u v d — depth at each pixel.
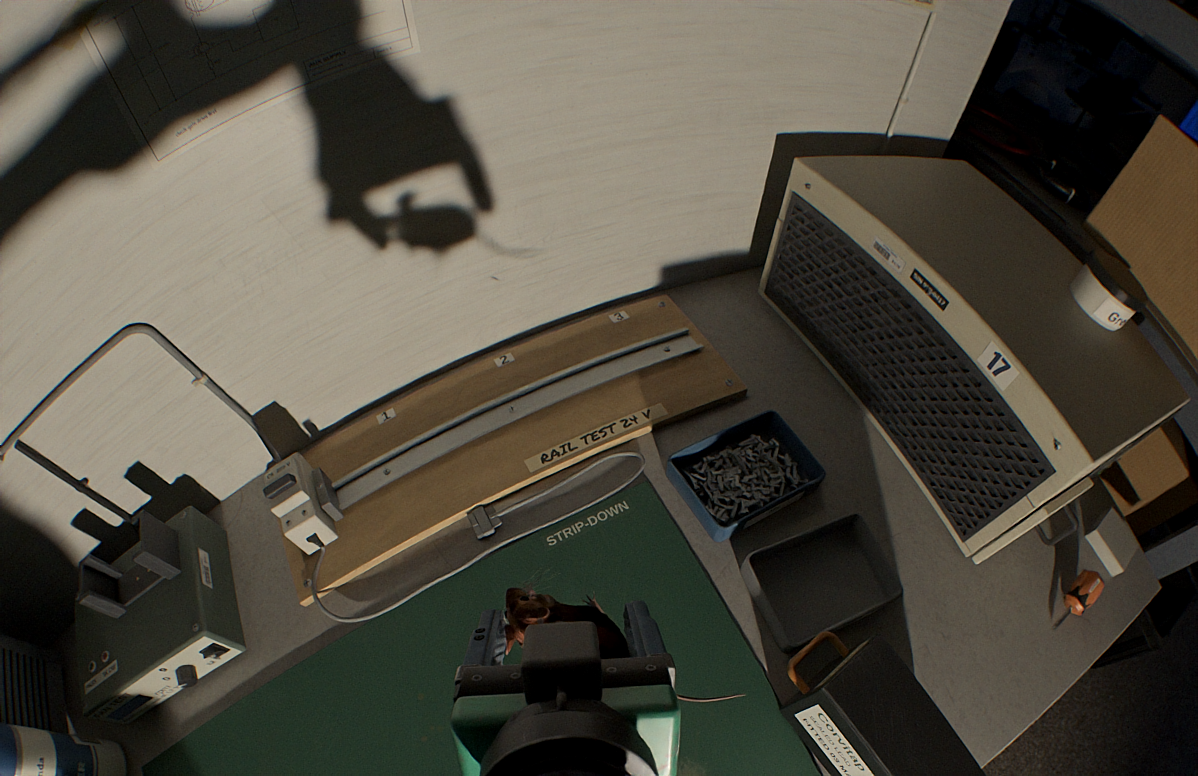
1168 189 0.254
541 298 0.496
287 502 0.410
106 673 0.374
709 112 0.332
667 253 0.504
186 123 0.154
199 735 0.436
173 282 0.255
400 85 0.216
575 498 0.493
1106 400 0.306
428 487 0.482
